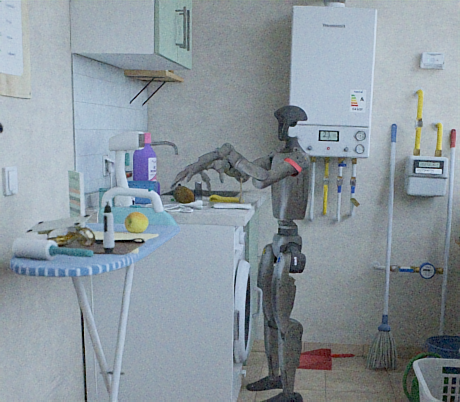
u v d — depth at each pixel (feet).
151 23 8.243
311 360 13.036
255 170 9.524
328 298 13.152
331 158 12.442
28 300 7.544
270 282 10.953
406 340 13.300
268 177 9.546
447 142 12.260
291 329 10.460
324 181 12.211
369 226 12.742
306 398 11.202
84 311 6.858
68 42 8.281
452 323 13.163
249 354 12.094
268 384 11.481
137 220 7.430
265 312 11.128
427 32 11.769
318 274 13.036
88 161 9.229
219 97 12.246
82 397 9.572
